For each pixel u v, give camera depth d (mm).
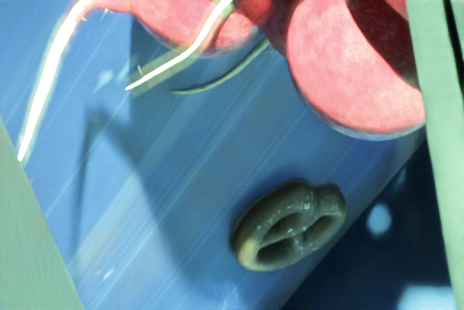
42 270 74
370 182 411
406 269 420
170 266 381
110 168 323
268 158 363
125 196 337
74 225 335
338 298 440
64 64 281
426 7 56
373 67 236
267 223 377
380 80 236
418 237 417
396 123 243
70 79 287
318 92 244
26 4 260
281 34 274
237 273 410
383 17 236
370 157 397
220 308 423
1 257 68
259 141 353
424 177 416
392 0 217
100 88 295
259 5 245
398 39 235
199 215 367
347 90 239
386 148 398
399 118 242
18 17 262
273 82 333
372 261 430
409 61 236
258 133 349
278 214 376
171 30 244
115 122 309
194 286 400
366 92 238
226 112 332
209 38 245
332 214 395
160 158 332
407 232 420
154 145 326
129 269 369
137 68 297
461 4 53
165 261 377
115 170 325
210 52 249
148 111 313
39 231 75
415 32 54
